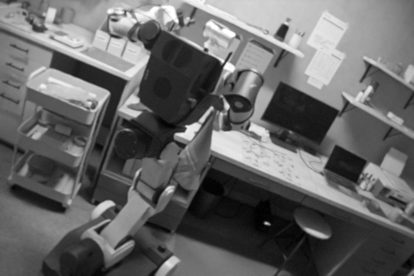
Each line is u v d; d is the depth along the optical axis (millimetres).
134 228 1619
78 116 1646
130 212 1612
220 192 2559
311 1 2228
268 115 2399
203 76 1150
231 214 2758
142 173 1555
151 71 1171
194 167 1881
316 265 2600
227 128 1394
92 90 1925
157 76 1163
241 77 1191
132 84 2083
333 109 2398
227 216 2710
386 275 2348
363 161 2394
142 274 1641
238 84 1170
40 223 1811
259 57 2432
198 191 2439
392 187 2356
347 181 2399
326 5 2232
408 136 2642
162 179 1542
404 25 2242
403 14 2206
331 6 2233
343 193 2205
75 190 2050
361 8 2219
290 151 2465
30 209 1861
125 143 1187
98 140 2783
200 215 2506
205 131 1820
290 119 2417
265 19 2307
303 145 2729
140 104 1991
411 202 2393
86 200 2159
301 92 2341
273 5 2260
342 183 2324
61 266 1355
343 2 2212
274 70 2469
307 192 2021
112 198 2111
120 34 1395
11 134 2138
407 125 2598
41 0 2293
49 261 1448
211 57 1113
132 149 1176
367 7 2212
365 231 2211
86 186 2277
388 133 2636
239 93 1132
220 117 1448
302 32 2332
